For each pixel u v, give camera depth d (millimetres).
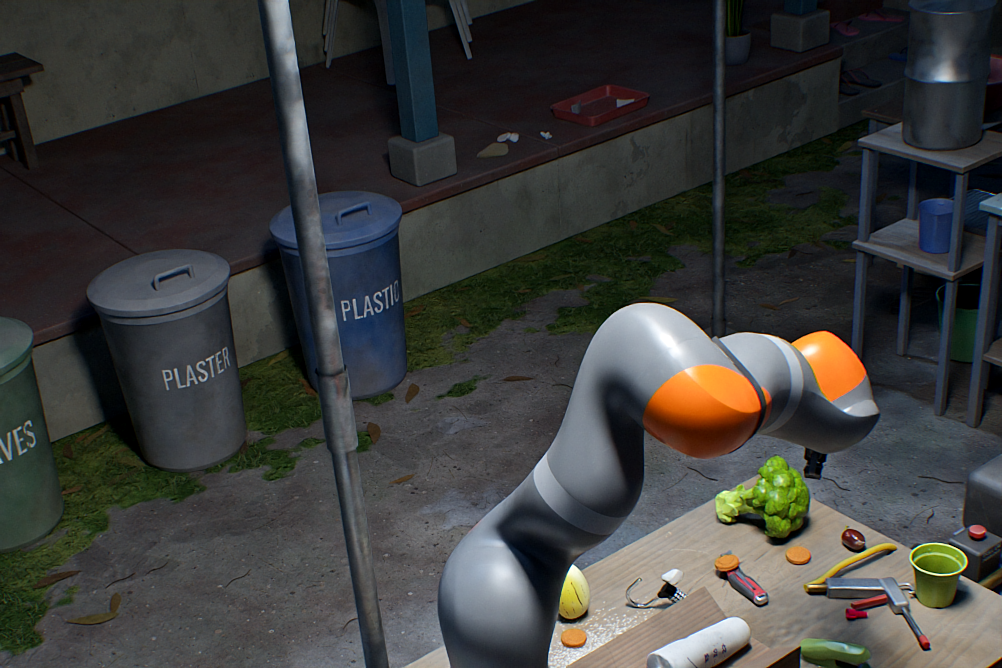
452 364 5110
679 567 2607
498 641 1861
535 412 4754
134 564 4207
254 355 5262
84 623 3971
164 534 4332
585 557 4017
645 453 4462
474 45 7165
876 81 6885
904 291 4718
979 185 6051
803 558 2574
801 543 2634
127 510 4472
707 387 1664
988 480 2969
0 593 4146
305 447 4702
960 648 2342
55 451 4844
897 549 2590
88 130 6562
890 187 6128
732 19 6369
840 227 5815
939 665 2311
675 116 6099
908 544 3921
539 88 6442
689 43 6825
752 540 2657
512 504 1885
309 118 6392
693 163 6274
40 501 4316
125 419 4992
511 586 1870
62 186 5921
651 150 6090
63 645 3901
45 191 5888
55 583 4155
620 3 7595
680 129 6147
